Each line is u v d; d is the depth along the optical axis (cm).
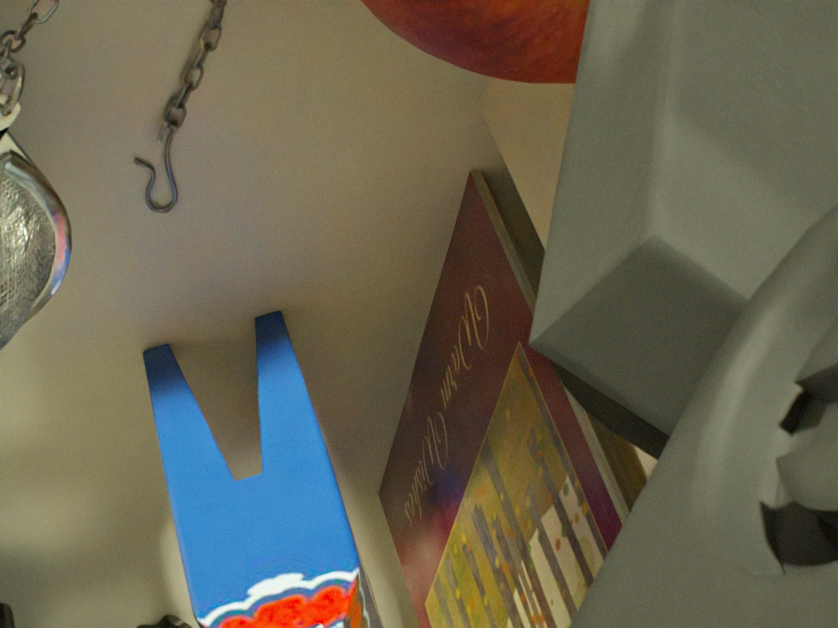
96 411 30.7
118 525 34.0
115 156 25.6
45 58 23.7
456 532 30.8
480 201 27.9
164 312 29.0
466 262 28.9
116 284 28.0
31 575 34.6
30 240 22.4
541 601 26.7
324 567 26.2
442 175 28.2
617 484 23.8
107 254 27.4
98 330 28.9
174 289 28.6
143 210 26.8
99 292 28.1
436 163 27.9
